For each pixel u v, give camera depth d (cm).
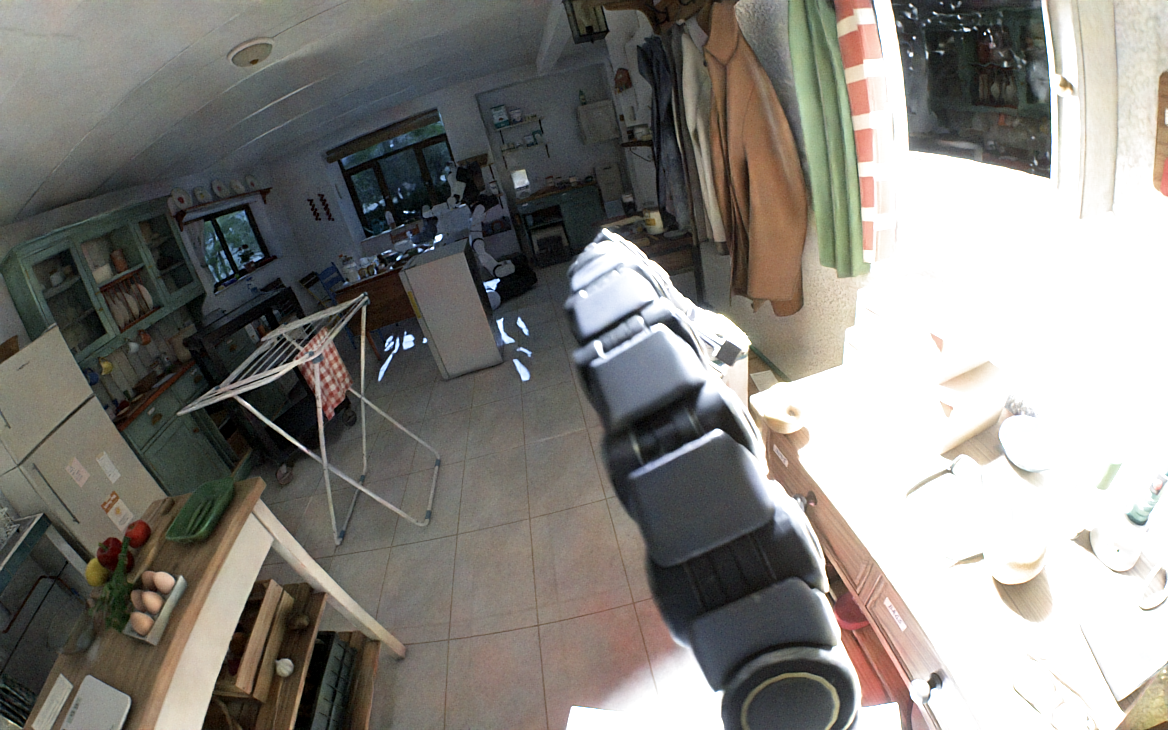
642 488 16.3
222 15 99.0
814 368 116.1
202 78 138.8
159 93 124.4
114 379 188.9
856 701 10.4
